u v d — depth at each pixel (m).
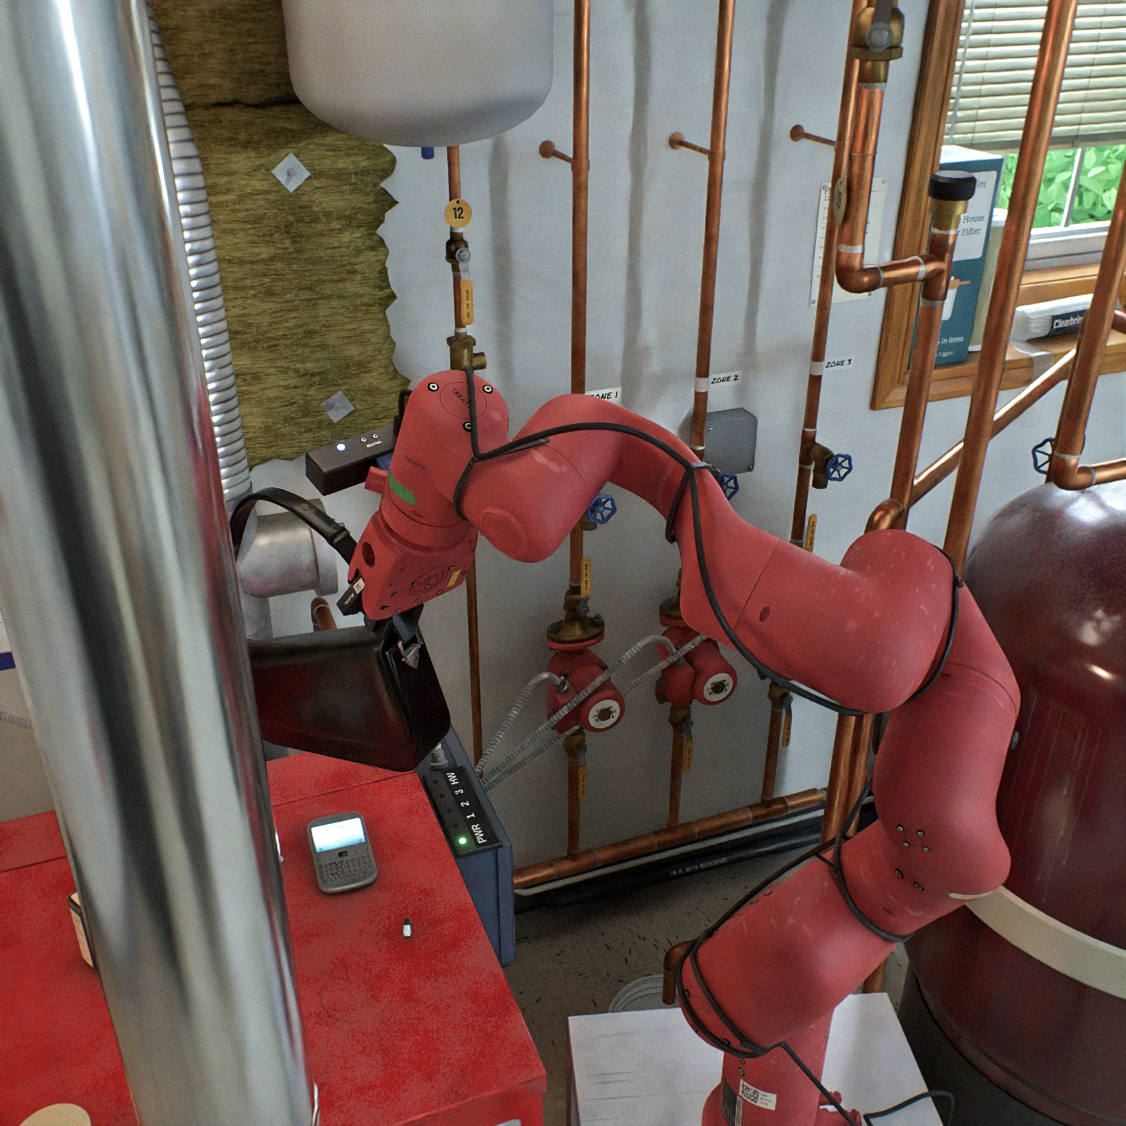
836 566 0.790
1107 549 1.271
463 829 1.382
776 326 1.978
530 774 2.241
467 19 1.150
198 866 0.569
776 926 0.893
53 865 1.308
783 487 2.146
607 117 1.703
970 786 0.781
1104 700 1.197
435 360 1.777
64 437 0.451
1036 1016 1.405
